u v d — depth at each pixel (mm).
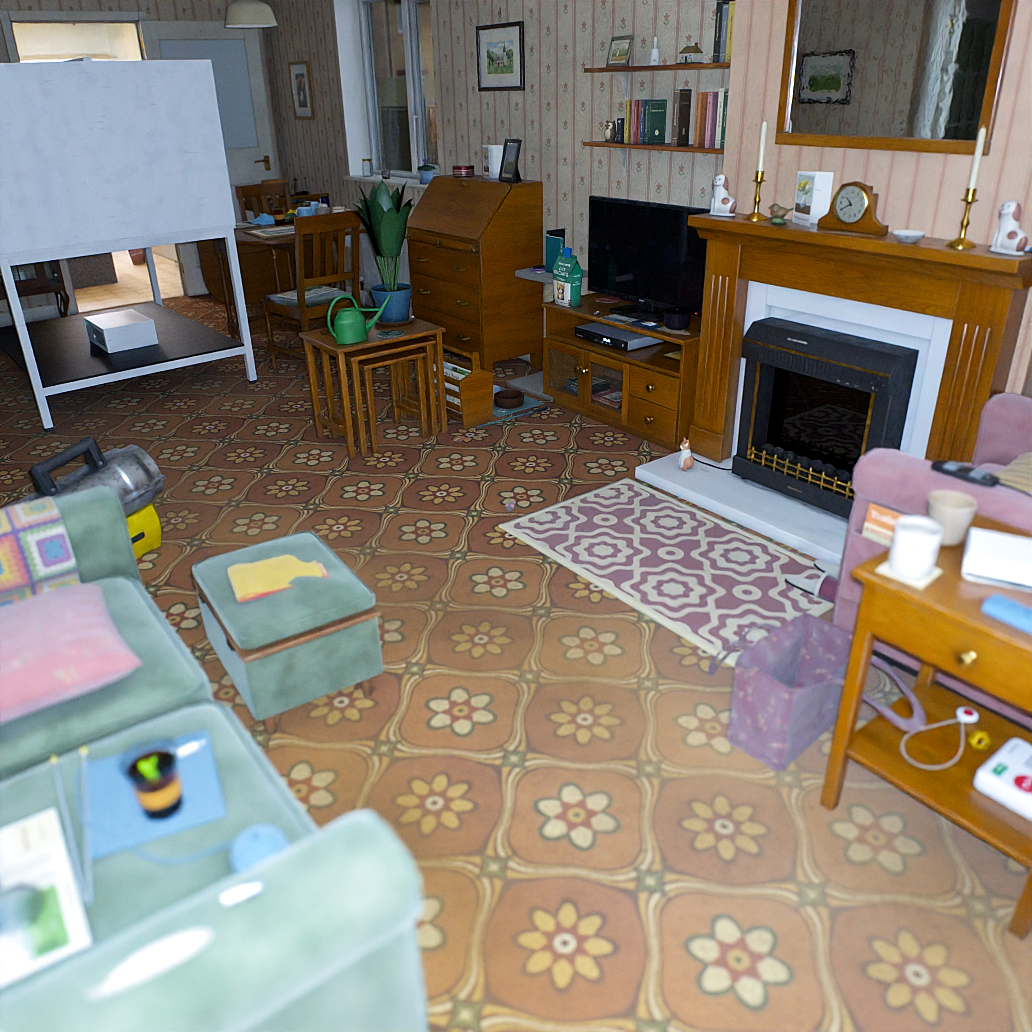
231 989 921
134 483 2850
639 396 3744
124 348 4575
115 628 1665
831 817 1860
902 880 1705
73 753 1464
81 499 2007
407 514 3241
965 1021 1436
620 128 3780
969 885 1688
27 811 1326
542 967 1554
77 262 7225
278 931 963
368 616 2136
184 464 3724
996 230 2397
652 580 2760
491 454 3755
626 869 1749
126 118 3865
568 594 2709
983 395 2561
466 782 1981
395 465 3666
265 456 3787
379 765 2037
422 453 3781
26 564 1905
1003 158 2420
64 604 1658
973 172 2412
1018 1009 1451
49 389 4066
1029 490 2009
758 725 1987
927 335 2718
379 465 3669
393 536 3084
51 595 1700
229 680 2342
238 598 2091
